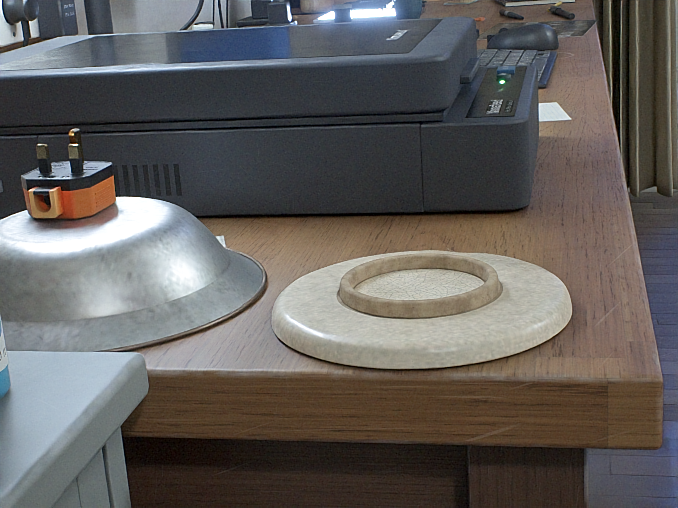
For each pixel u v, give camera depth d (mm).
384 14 2304
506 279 652
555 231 786
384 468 642
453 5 2512
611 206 838
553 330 596
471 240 779
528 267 671
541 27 1682
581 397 553
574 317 625
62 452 473
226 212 875
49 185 697
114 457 561
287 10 2061
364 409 577
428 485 640
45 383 534
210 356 607
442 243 777
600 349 579
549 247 752
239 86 844
